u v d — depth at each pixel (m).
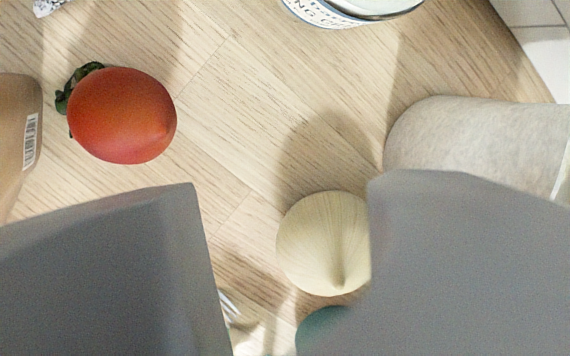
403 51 0.284
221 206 0.287
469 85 0.303
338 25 0.215
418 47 0.285
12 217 0.254
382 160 0.305
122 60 0.244
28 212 0.256
